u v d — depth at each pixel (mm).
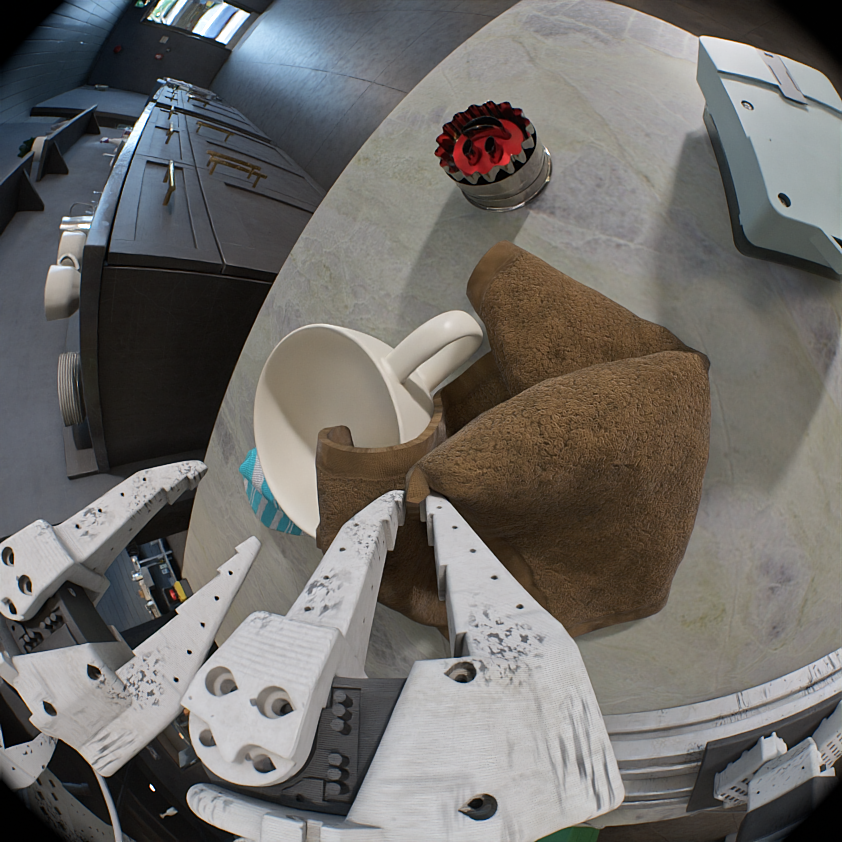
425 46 754
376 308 192
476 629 51
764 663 72
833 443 60
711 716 78
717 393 98
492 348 125
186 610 65
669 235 97
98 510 62
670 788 66
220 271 365
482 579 65
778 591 76
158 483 82
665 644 114
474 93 128
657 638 117
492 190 121
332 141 1112
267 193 623
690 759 63
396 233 176
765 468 85
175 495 91
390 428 187
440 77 136
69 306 236
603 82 87
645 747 88
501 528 110
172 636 58
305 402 193
